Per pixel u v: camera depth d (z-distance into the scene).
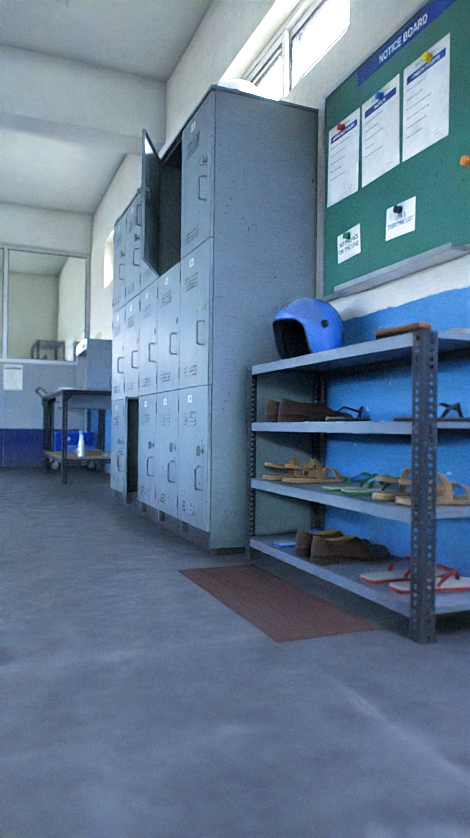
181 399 2.653
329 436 2.426
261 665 1.282
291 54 3.071
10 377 7.257
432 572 1.431
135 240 3.381
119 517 3.337
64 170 6.230
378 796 0.829
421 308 1.934
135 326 3.440
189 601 1.746
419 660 1.320
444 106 1.823
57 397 5.558
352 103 2.275
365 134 2.195
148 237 2.804
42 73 4.279
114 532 2.864
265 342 2.443
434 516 1.433
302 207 2.508
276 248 2.462
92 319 7.441
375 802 0.816
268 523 2.446
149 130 4.567
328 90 2.422
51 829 0.754
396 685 1.190
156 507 2.994
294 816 0.785
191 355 2.537
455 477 1.787
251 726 1.020
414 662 1.308
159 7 3.791
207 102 2.400
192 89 4.051
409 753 0.941
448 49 1.811
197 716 1.053
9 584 1.909
